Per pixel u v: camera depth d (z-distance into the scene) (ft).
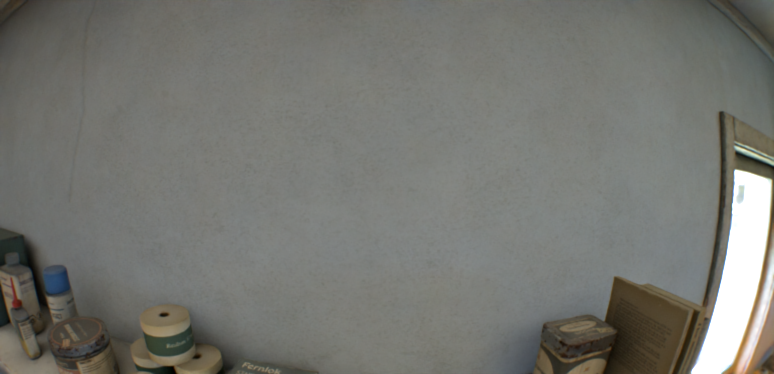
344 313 1.256
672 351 0.669
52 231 1.165
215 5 1.130
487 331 1.287
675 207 1.291
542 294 1.285
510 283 1.273
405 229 1.238
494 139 1.224
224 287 1.230
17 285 0.794
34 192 1.137
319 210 1.220
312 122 1.193
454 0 1.172
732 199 1.264
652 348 0.772
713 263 1.324
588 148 1.243
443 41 1.186
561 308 1.296
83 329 0.854
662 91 1.238
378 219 1.231
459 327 1.280
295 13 1.153
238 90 1.170
